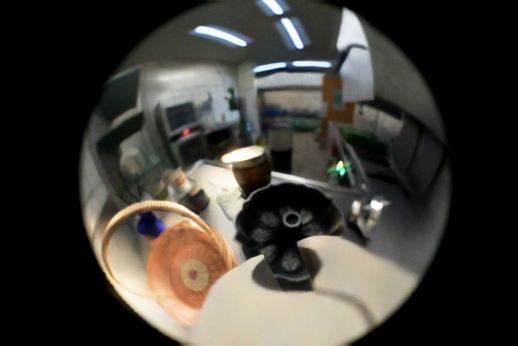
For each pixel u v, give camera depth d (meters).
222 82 2.009
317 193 0.294
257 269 0.055
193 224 0.225
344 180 0.548
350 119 1.933
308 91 3.580
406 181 0.331
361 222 0.207
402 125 0.346
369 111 1.046
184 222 0.233
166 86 0.913
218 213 0.359
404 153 0.382
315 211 0.306
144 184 1.101
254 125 3.128
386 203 0.278
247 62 1.912
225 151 2.591
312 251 0.050
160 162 0.462
